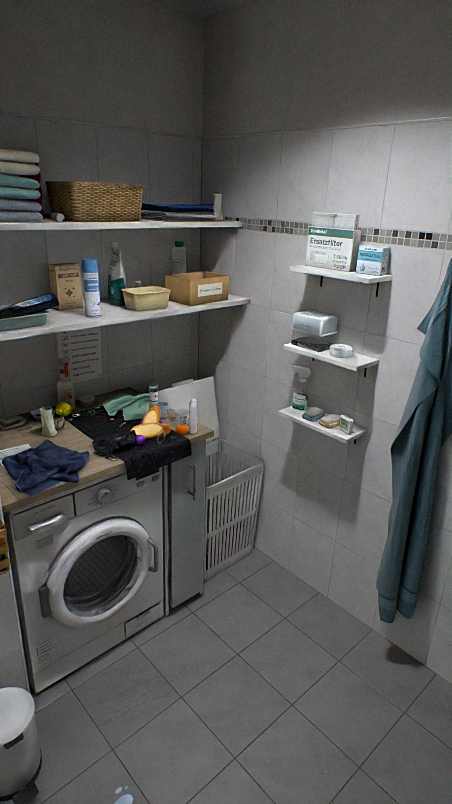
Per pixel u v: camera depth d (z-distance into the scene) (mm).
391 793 1662
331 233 1889
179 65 2212
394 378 1924
